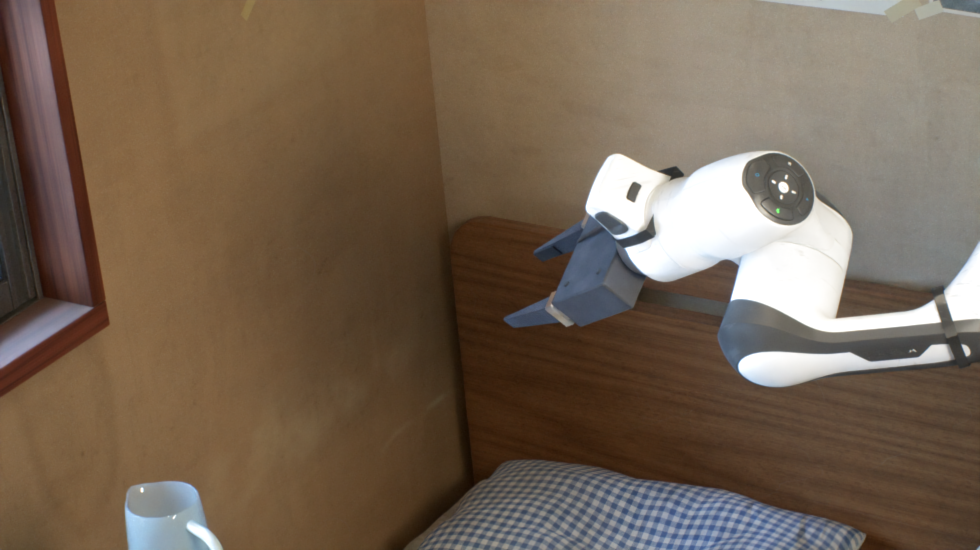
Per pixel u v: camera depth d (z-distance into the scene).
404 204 3.619
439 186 3.691
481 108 3.601
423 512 3.806
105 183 3.047
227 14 3.195
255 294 3.347
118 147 3.057
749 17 3.298
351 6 3.424
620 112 3.473
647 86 3.431
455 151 3.660
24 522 3.024
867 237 3.344
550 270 3.567
